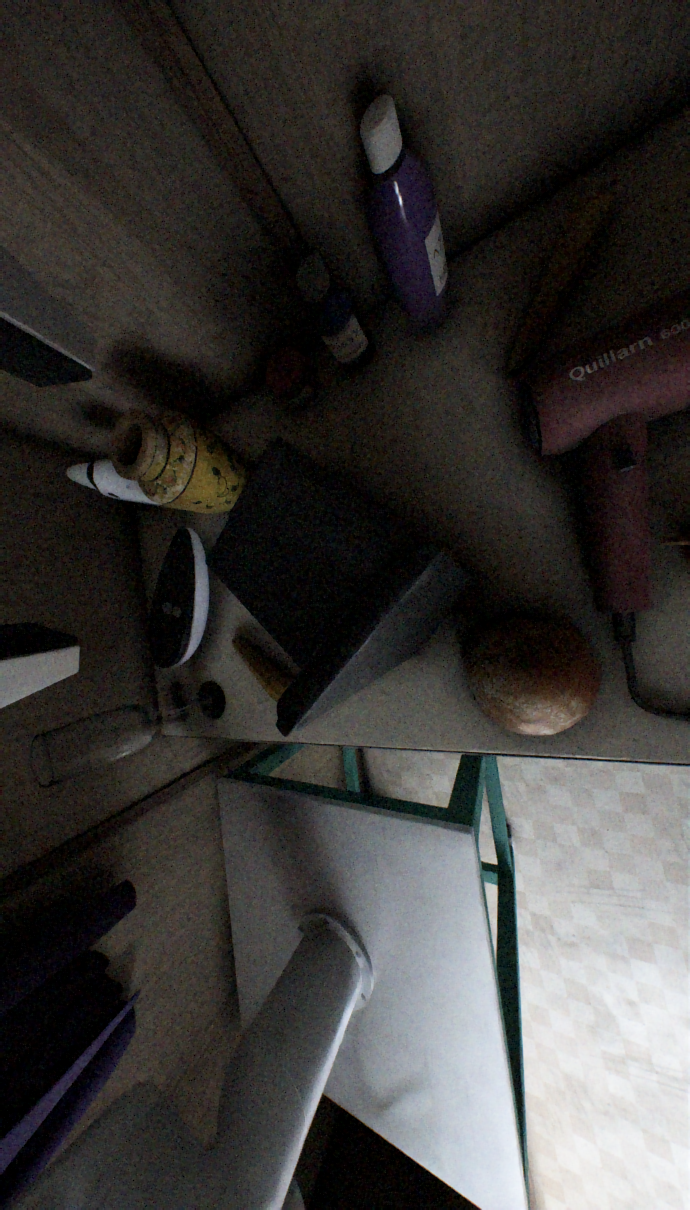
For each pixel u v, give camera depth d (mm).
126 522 594
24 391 407
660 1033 812
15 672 64
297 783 560
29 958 347
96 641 516
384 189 226
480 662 269
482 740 316
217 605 497
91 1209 258
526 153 260
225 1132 298
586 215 249
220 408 492
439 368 333
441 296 303
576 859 894
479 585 316
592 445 237
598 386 217
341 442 389
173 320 348
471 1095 389
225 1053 576
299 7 184
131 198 250
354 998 429
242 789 571
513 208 296
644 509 229
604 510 236
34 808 418
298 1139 313
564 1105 912
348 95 217
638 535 229
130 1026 438
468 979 390
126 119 213
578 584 278
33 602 456
